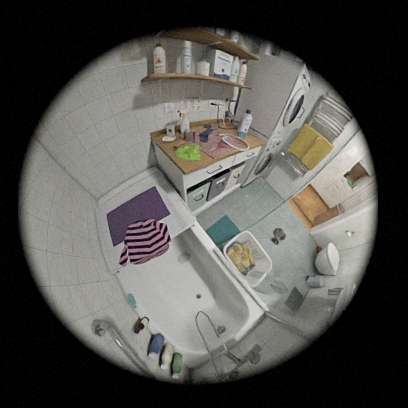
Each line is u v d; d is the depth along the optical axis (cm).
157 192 79.0
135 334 25.5
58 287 11.9
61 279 15.0
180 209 73.9
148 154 86.8
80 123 29.5
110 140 53.4
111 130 48.5
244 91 67.3
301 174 106.4
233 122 104.2
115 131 51.2
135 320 34.4
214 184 112.2
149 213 70.3
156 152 84.9
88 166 53.2
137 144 71.8
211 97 68.9
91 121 34.1
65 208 33.8
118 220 65.7
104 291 32.9
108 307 27.3
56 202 27.6
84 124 32.0
